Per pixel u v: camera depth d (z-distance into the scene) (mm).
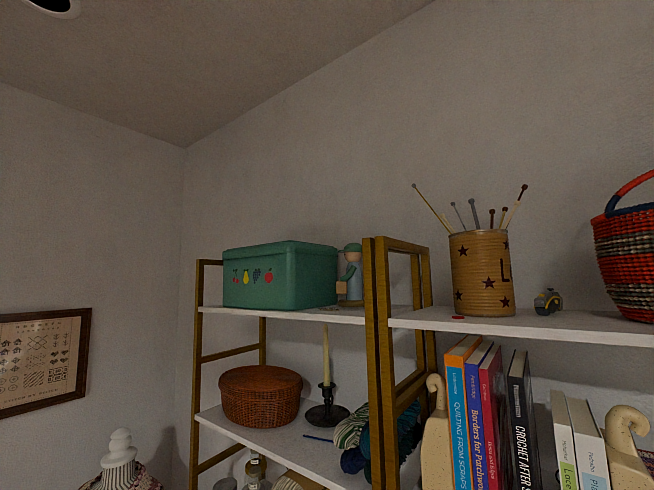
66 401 1268
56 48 1054
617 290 439
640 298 405
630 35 629
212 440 1410
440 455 490
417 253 764
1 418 1114
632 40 626
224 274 903
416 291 795
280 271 752
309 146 1186
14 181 1225
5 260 1182
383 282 555
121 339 1480
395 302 902
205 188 1658
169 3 897
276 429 802
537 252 695
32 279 1240
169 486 1595
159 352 1620
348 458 601
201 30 995
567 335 386
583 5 683
